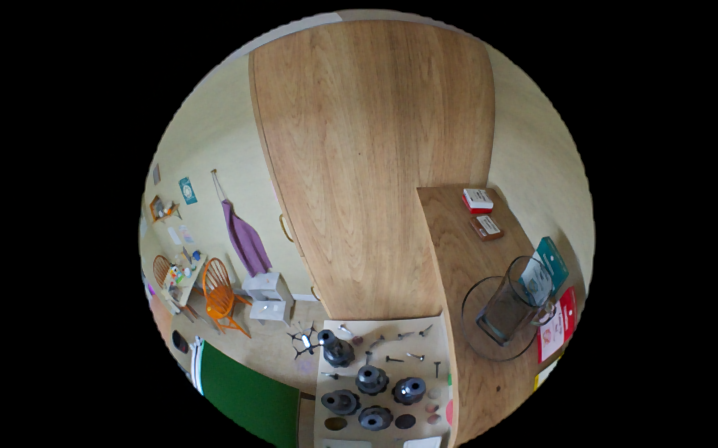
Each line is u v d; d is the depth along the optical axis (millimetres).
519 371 156
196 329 1786
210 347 358
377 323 1018
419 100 380
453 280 287
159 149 819
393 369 823
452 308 254
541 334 173
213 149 1039
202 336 1727
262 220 1468
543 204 269
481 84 321
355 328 1006
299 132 439
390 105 395
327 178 526
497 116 365
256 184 1257
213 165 1124
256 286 1744
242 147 1064
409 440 467
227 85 728
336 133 444
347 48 293
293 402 722
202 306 2085
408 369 813
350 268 764
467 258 314
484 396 149
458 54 272
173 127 757
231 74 671
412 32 246
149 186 1078
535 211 300
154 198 1146
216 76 619
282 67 314
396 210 589
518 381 144
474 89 336
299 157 485
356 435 555
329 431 570
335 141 458
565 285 194
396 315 1012
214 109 829
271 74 322
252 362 1597
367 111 407
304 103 389
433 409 624
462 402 153
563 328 118
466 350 206
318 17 187
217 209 1392
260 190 1290
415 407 655
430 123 417
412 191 545
